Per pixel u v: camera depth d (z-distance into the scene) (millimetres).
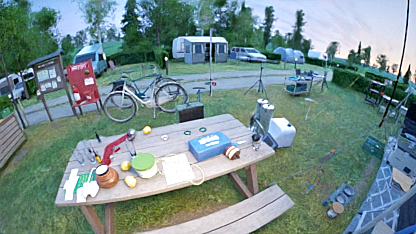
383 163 1387
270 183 1520
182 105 1670
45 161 1460
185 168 885
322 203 1149
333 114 3158
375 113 3222
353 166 1531
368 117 2957
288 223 1032
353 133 2298
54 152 1709
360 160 1605
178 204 1274
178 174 837
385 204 783
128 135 1190
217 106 3554
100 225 628
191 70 8436
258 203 908
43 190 996
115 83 3114
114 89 3092
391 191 888
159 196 1346
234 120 1463
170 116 3051
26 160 1295
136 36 14495
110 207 838
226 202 1325
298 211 1128
